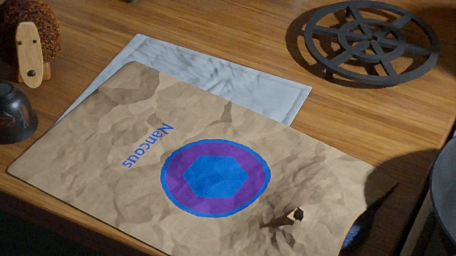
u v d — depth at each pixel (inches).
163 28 46.13
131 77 42.78
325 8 46.64
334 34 45.08
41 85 42.21
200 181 37.71
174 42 45.26
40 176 37.55
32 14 40.67
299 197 35.44
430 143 40.30
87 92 41.88
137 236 35.27
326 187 35.90
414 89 43.21
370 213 35.97
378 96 42.68
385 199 37.52
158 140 39.51
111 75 42.93
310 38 44.57
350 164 38.47
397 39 45.01
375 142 40.19
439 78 43.94
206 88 42.52
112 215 36.06
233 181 37.75
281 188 36.60
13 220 39.77
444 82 43.72
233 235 35.31
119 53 44.30
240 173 38.14
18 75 41.86
